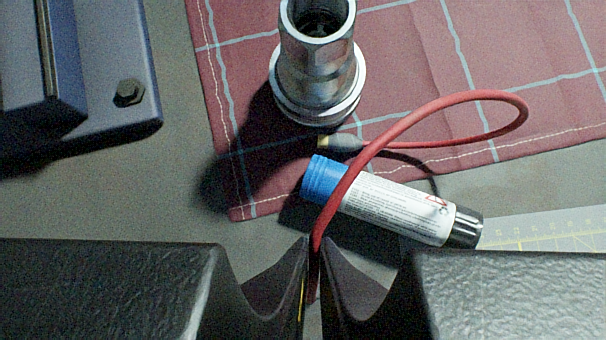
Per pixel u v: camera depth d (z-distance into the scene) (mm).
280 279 89
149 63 258
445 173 248
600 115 251
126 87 245
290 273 93
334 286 86
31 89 220
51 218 251
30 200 254
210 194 251
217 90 263
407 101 257
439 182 248
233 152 255
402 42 266
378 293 81
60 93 221
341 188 121
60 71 227
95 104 251
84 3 265
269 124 258
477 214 219
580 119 251
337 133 246
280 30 178
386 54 264
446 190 246
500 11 268
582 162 247
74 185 255
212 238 245
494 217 242
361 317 60
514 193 245
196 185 252
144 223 249
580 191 243
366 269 239
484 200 244
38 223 251
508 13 267
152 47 272
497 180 247
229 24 273
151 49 272
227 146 256
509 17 267
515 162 248
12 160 258
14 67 223
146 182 254
